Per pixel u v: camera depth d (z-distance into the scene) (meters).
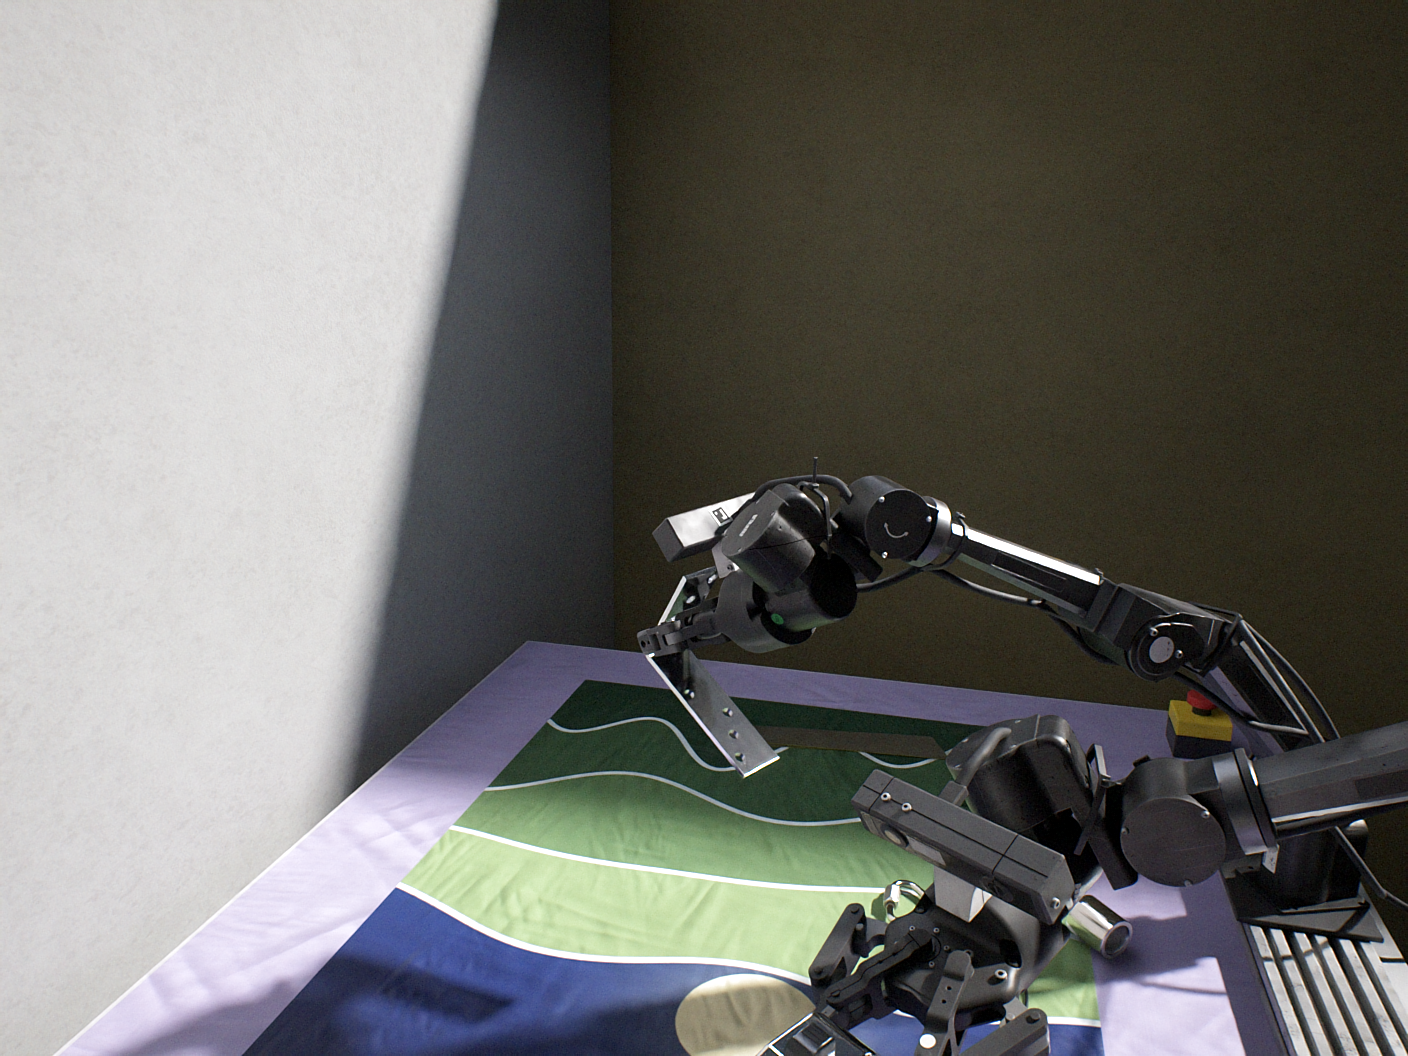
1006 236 1.972
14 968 0.913
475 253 1.607
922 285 2.029
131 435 0.991
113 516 0.978
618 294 2.180
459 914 1.094
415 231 1.439
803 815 1.289
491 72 1.610
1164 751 1.465
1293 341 1.897
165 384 1.026
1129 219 1.914
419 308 1.465
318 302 1.247
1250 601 2.022
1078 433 2.025
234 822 1.176
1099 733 1.515
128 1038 0.922
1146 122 1.870
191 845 1.112
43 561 0.908
